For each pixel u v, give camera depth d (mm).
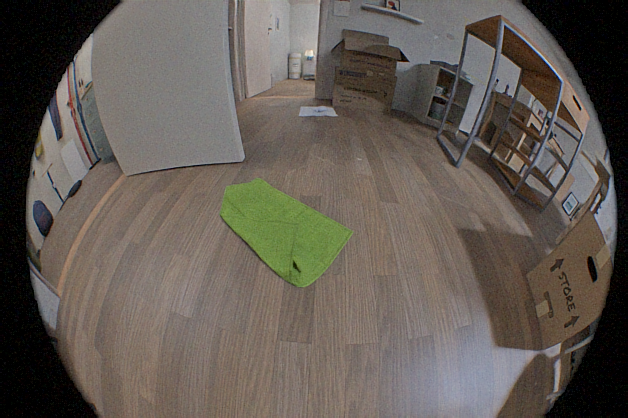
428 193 595
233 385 202
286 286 348
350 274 374
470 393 162
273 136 847
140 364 159
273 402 192
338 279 365
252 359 243
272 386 213
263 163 657
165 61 278
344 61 1086
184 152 581
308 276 359
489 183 751
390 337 282
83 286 192
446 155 897
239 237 420
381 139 907
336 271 377
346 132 930
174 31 201
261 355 250
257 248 381
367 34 1049
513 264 382
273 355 253
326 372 239
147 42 177
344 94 1322
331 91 1587
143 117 412
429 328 288
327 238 433
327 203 519
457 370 212
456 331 274
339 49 1223
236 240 414
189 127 503
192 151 584
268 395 200
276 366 240
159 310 263
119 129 401
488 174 841
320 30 1066
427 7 634
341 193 554
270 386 213
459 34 758
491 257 406
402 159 760
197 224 437
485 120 1416
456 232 472
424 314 310
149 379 146
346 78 1206
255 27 1211
